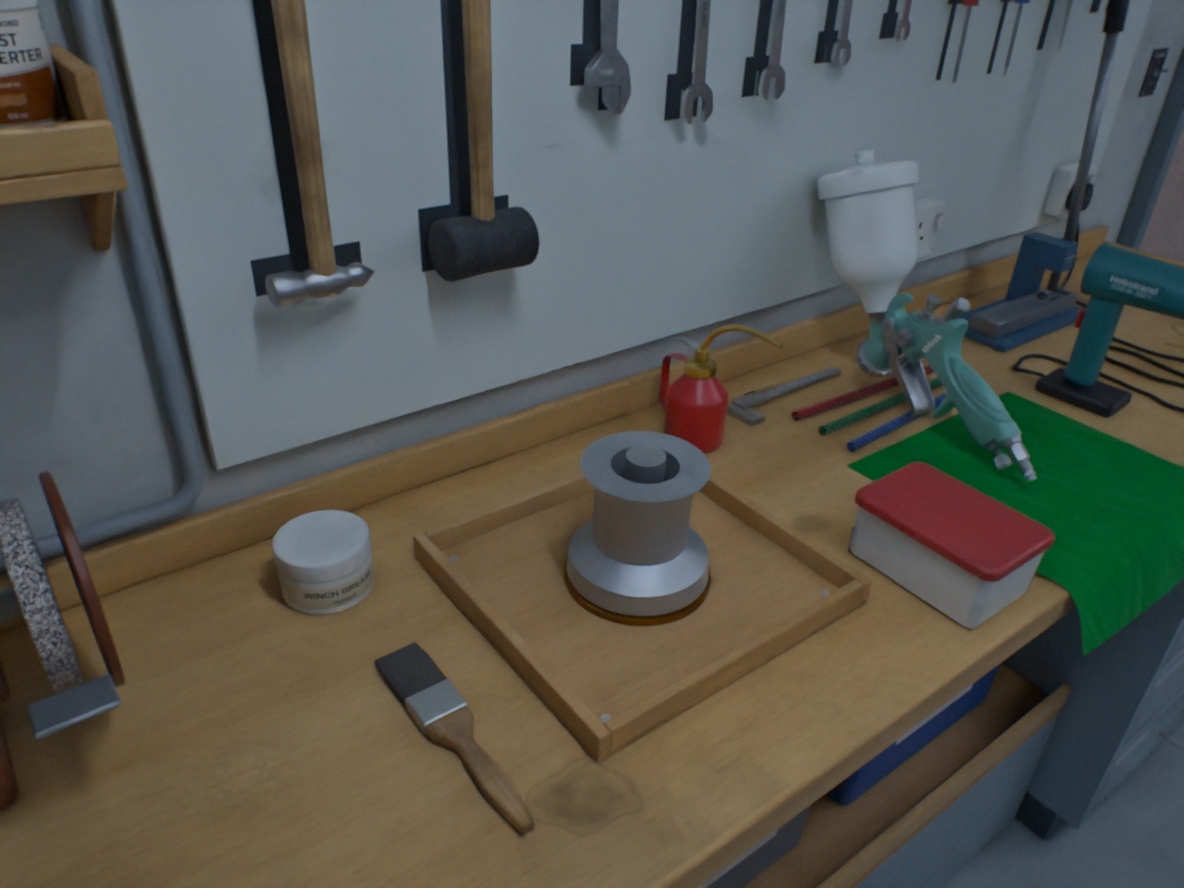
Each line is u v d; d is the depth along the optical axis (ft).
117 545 2.807
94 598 2.044
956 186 4.764
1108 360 4.636
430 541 2.995
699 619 2.831
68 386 2.567
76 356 2.545
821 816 4.456
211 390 2.762
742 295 4.093
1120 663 4.806
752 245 3.984
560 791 2.290
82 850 2.104
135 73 2.274
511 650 2.617
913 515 2.943
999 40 4.428
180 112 2.374
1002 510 2.986
